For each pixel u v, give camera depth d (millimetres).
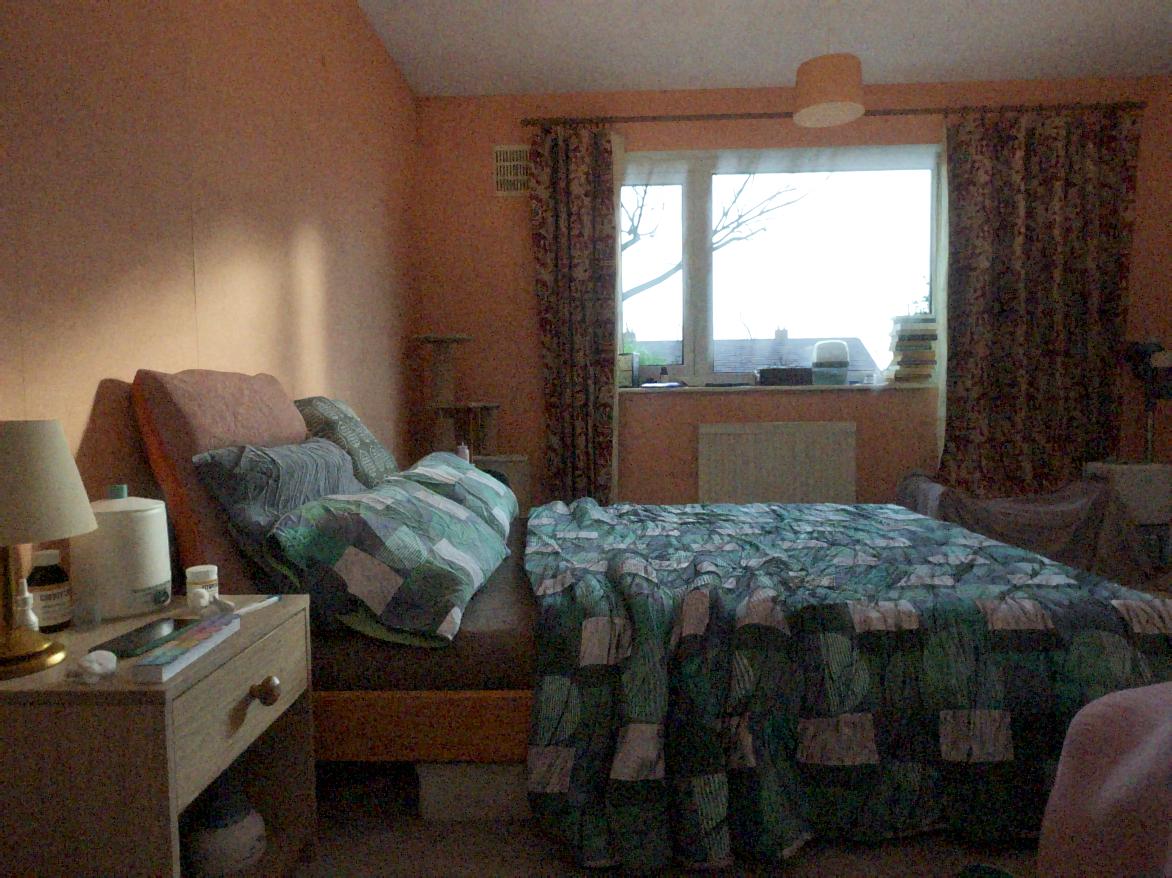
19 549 1196
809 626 1403
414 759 1402
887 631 1394
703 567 1620
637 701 1302
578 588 1511
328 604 1442
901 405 3873
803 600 1472
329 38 2615
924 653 1367
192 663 980
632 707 1303
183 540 1479
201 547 1472
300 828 1329
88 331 1364
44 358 1255
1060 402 3568
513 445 3945
